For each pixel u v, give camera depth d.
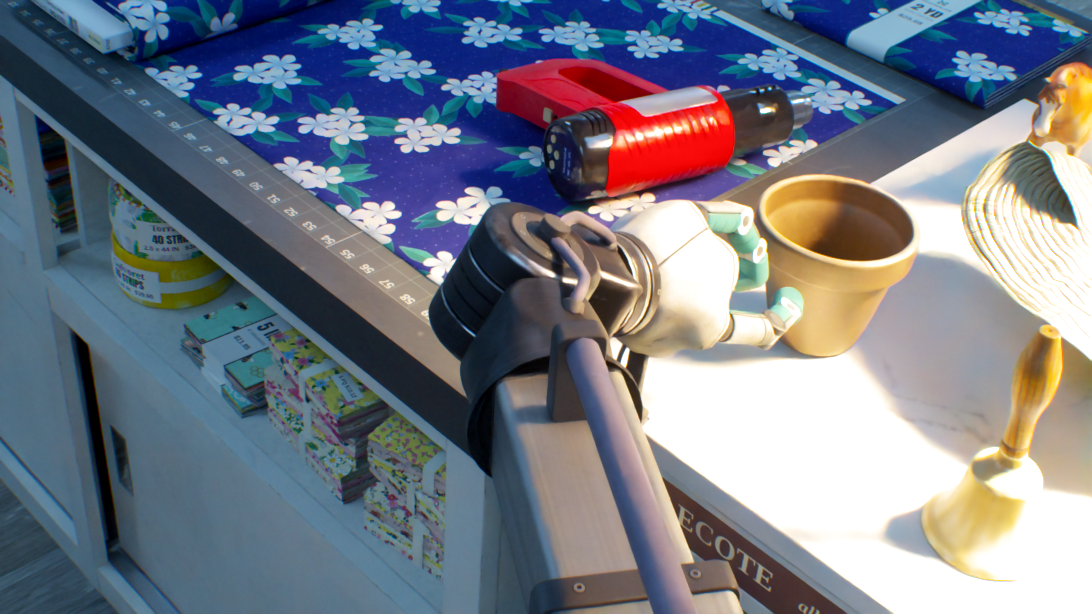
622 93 1.332
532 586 0.604
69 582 2.071
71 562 2.101
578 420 0.640
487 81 1.409
